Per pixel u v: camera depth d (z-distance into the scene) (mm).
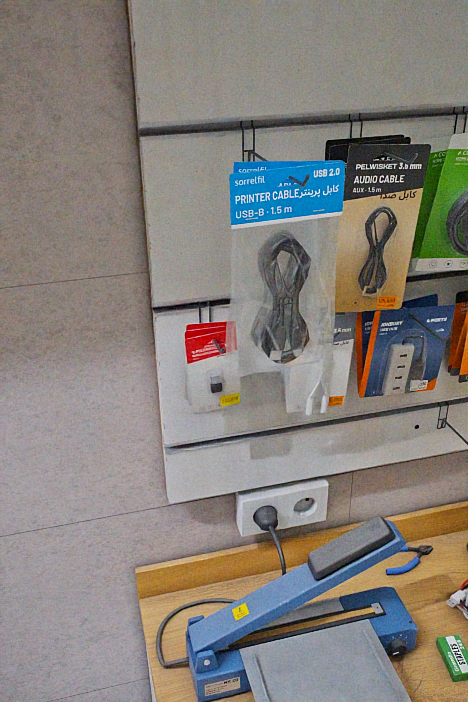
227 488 1054
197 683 948
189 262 866
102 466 1015
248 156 818
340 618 1021
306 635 998
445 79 840
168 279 870
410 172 794
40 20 730
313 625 1011
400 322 922
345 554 940
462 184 835
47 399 940
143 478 1044
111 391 960
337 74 804
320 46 784
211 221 848
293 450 1052
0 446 956
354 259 837
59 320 892
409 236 837
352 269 843
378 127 847
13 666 1157
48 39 740
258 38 764
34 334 892
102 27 748
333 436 1059
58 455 987
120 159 817
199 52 755
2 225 818
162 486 1060
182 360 929
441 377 1059
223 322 894
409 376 978
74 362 925
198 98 777
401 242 839
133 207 848
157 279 866
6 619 1105
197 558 1131
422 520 1220
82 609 1137
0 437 949
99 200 833
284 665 955
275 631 1003
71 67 758
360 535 953
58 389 938
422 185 806
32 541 1046
